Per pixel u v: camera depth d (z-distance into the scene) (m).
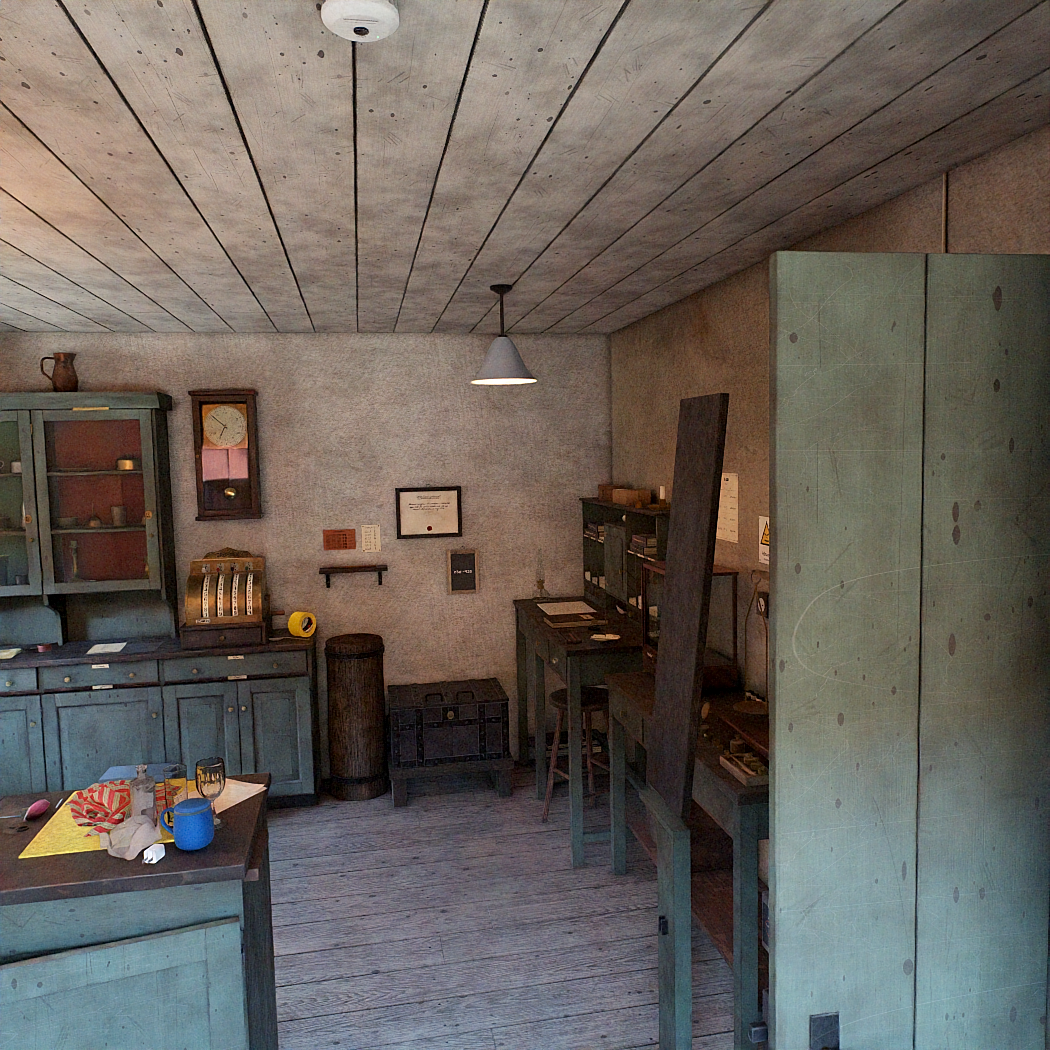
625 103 1.612
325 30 1.309
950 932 1.082
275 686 4.248
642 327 4.316
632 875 3.602
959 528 1.039
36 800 2.264
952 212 2.063
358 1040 2.628
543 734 4.374
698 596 2.057
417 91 1.537
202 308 3.733
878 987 1.071
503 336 3.381
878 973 1.070
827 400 0.999
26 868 1.887
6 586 4.096
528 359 4.787
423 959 3.040
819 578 1.015
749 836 2.352
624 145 1.837
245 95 1.538
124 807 2.123
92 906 1.853
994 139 1.854
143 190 2.069
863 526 1.019
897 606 1.034
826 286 0.987
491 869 3.680
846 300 0.993
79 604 4.425
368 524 4.689
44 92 1.506
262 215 2.307
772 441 1.003
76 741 4.091
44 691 4.065
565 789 4.529
